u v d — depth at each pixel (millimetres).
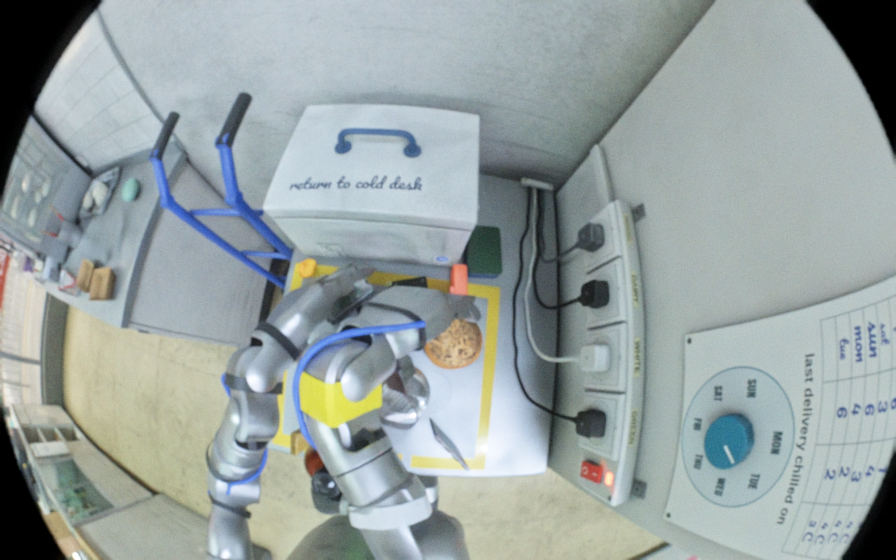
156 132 358
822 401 64
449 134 367
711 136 186
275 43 269
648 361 292
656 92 258
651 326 296
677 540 159
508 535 1160
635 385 286
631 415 277
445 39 304
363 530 165
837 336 60
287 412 414
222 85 320
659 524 193
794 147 84
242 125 447
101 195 342
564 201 569
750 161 142
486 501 1194
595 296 335
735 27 81
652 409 268
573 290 506
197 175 574
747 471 116
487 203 555
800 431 77
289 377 428
